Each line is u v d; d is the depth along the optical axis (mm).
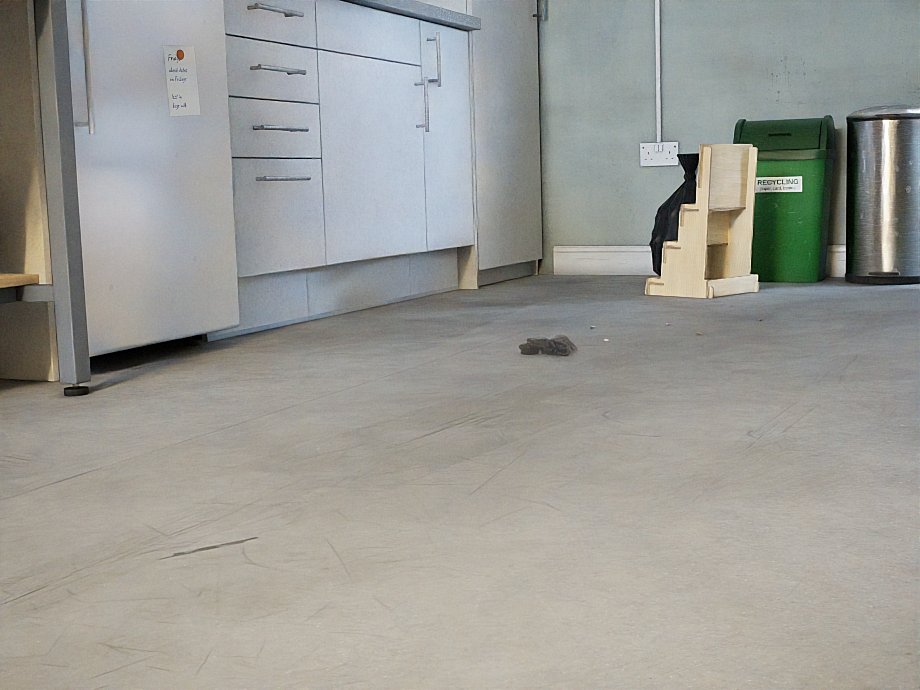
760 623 953
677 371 2220
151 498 1402
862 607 981
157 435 1769
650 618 973
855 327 2782
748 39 4221
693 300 3505
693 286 3587
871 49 4050
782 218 3980
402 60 3569
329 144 3212
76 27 2282
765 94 4221
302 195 3101
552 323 3033
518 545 1181
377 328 3035
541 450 1598
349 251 3325
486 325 3031
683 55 4327
